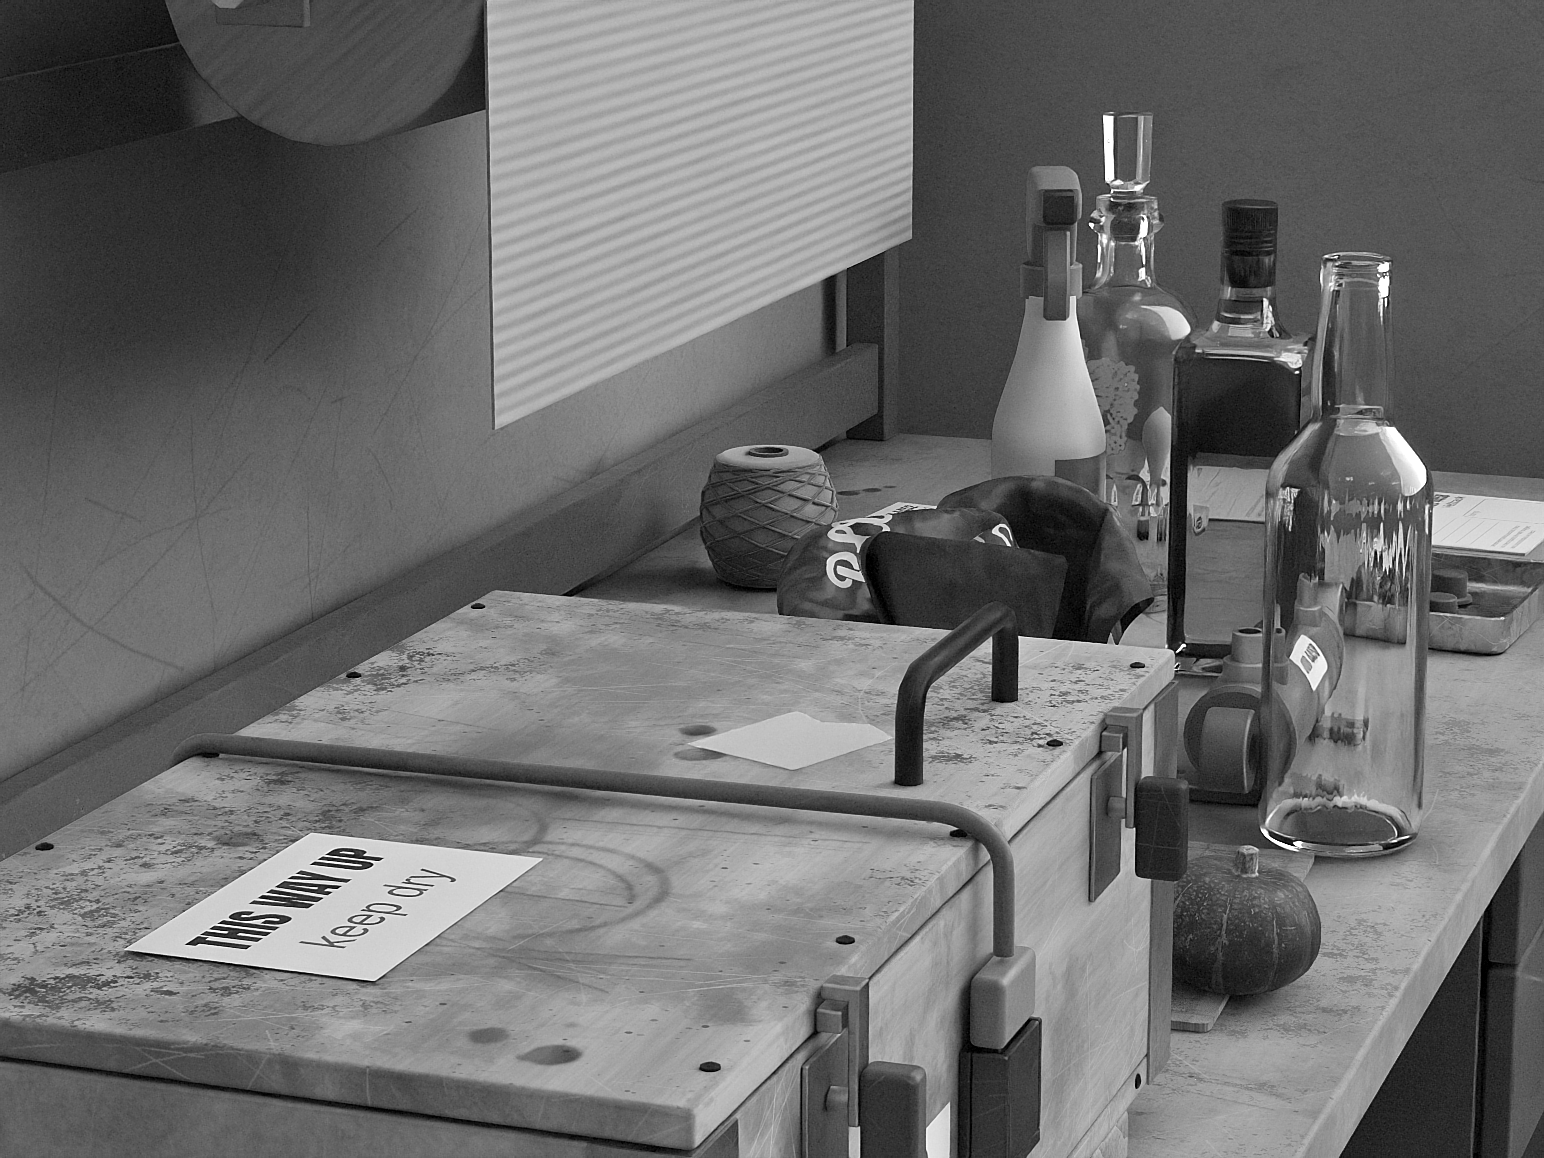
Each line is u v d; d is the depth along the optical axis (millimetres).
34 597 1756
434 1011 1082
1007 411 2137
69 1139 1079
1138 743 1371
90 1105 1074
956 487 2599
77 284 1769
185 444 1877
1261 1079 1538
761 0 1891
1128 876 1425
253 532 1951
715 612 1521
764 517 2295
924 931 1191
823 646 1470
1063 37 2760
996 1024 1230
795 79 1946
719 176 1856
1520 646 2192
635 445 2427
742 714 1378
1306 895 1621
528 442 2268
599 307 1729
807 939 1141
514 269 1638
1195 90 2736
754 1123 1055
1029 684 1417
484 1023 1073
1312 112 2711
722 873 1202
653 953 1129
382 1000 1091
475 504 2204
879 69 2068
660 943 1138
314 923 1153
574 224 1695
